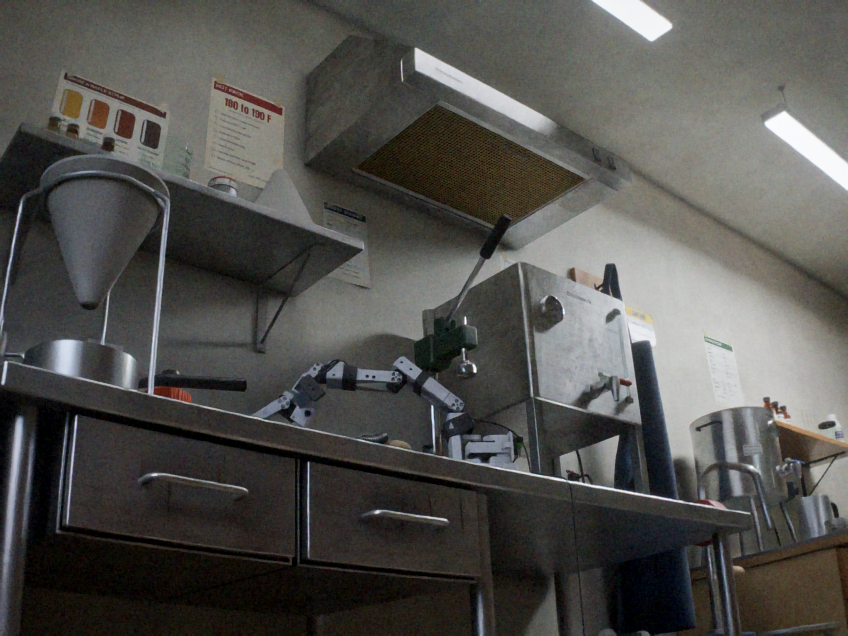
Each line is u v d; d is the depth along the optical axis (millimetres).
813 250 3990
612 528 1782
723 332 3404
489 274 2607
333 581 1317
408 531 1310
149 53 2096
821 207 3647
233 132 2178
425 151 2268
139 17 2115
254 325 2016
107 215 1295
